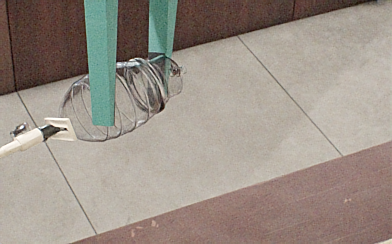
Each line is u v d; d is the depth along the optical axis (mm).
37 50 2311
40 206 2078
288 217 884
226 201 896
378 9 2706
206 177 2168
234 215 883
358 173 932
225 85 2419
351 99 2399
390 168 940
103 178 2151
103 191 2120
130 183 2142
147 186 2138
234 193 904
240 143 2258
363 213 892
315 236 868
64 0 2255
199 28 2502
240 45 2549
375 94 2419
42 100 2344
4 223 2036
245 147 2249
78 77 2417
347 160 945
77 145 2228
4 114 2299
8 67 2303
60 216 2058
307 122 2326
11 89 2349
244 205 893
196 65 2476
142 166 2185
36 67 2342
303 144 2265
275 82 2437
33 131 487
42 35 2290
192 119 2315
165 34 537
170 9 538
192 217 879
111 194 2114
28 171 2157
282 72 2469
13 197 2094
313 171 932
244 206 892
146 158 2206
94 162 2188
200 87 2409
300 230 873
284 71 2473
